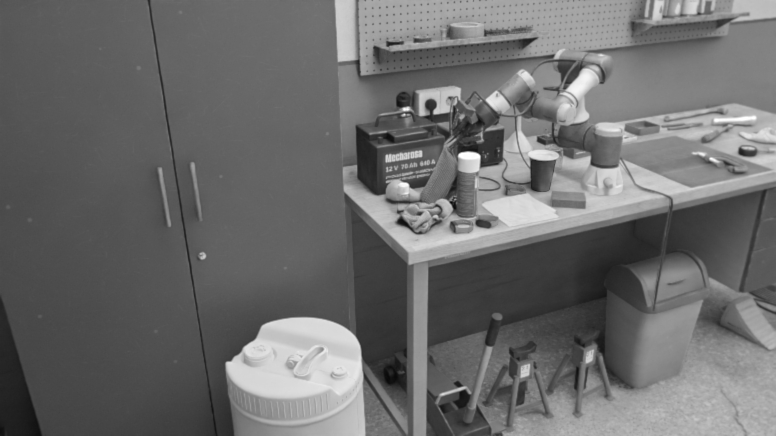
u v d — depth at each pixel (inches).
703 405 99.00
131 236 68.52
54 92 60.65
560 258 118.53
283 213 74.55
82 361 71.46
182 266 72.03
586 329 117.52
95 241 67.22
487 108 75.29
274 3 65.59
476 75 97.42
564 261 119.22
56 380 71.07
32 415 89.26
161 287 71.95
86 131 62.99
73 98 61.47
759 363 107.93
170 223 67.98
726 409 98.13
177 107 65.56
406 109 89.57
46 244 65.39
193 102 66.00
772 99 125.52
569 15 98.99
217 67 65.68
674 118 111.26
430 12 89.79
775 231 97.40
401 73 92.42
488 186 86.25
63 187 64.04
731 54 116.78
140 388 75.50
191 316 74.71
